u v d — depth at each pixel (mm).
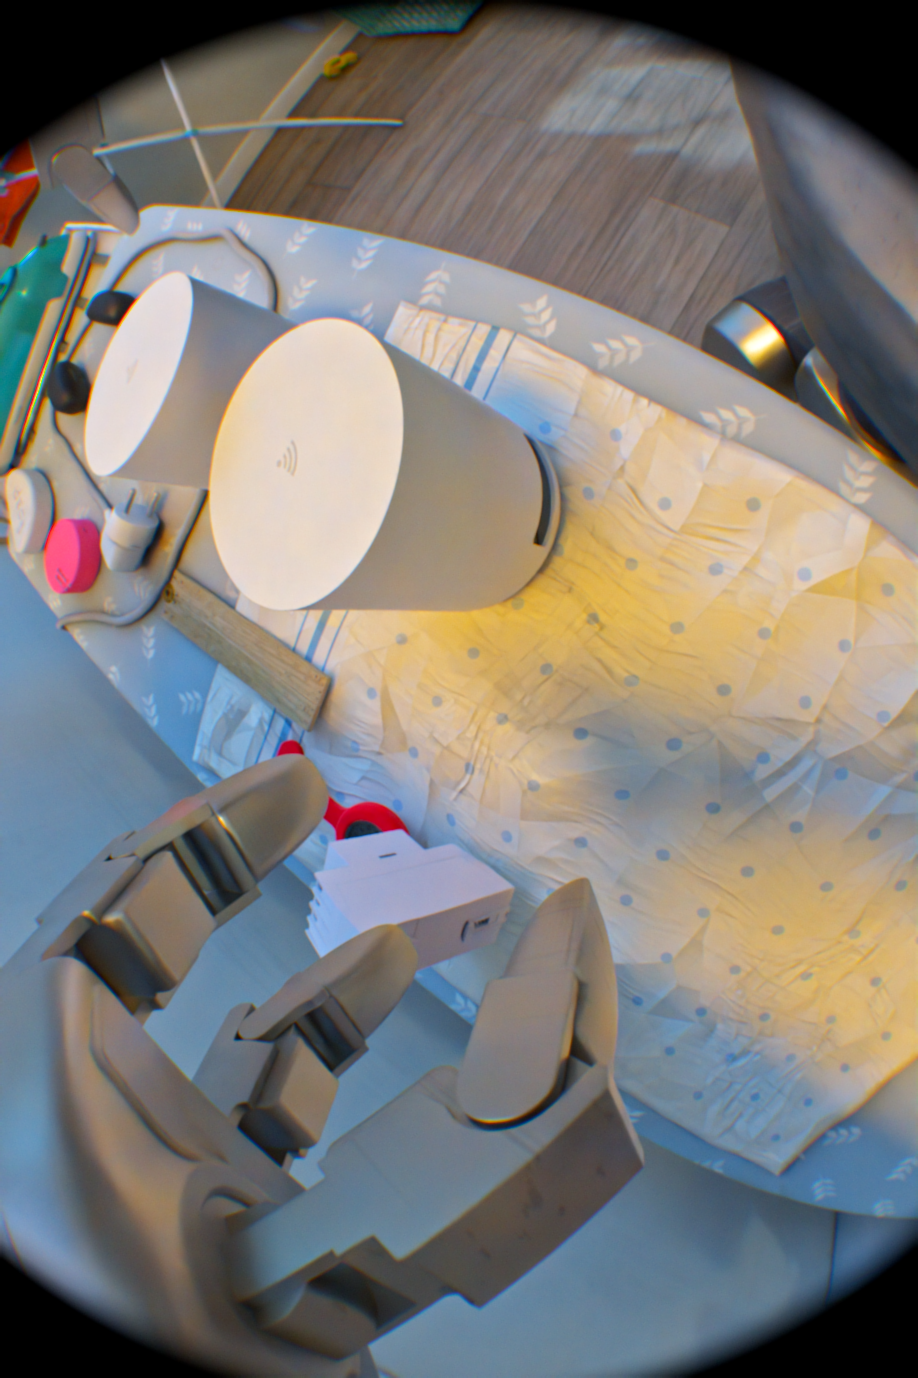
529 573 282
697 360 249
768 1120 278
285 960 493
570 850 312
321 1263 52
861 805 245
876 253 118
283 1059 132
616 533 279
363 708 349
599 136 971
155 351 215
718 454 250
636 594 280
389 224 1234
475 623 317
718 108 827
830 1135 263
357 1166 65
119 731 620
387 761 351
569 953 93
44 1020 68
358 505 177
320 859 383
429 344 301
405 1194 59
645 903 299
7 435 498
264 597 209
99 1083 63
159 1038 367
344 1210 58
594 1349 256
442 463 185
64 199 1025
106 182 141
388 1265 55
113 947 105
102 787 541
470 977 349
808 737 254
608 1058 87
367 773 358
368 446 172
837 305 188
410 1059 464
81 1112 56
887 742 236
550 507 276
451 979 355
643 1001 305
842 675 243
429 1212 56
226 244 354
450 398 194
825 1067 262
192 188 1315
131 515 390
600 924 108
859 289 153
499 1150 62
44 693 595
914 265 106
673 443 258
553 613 298
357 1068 432
